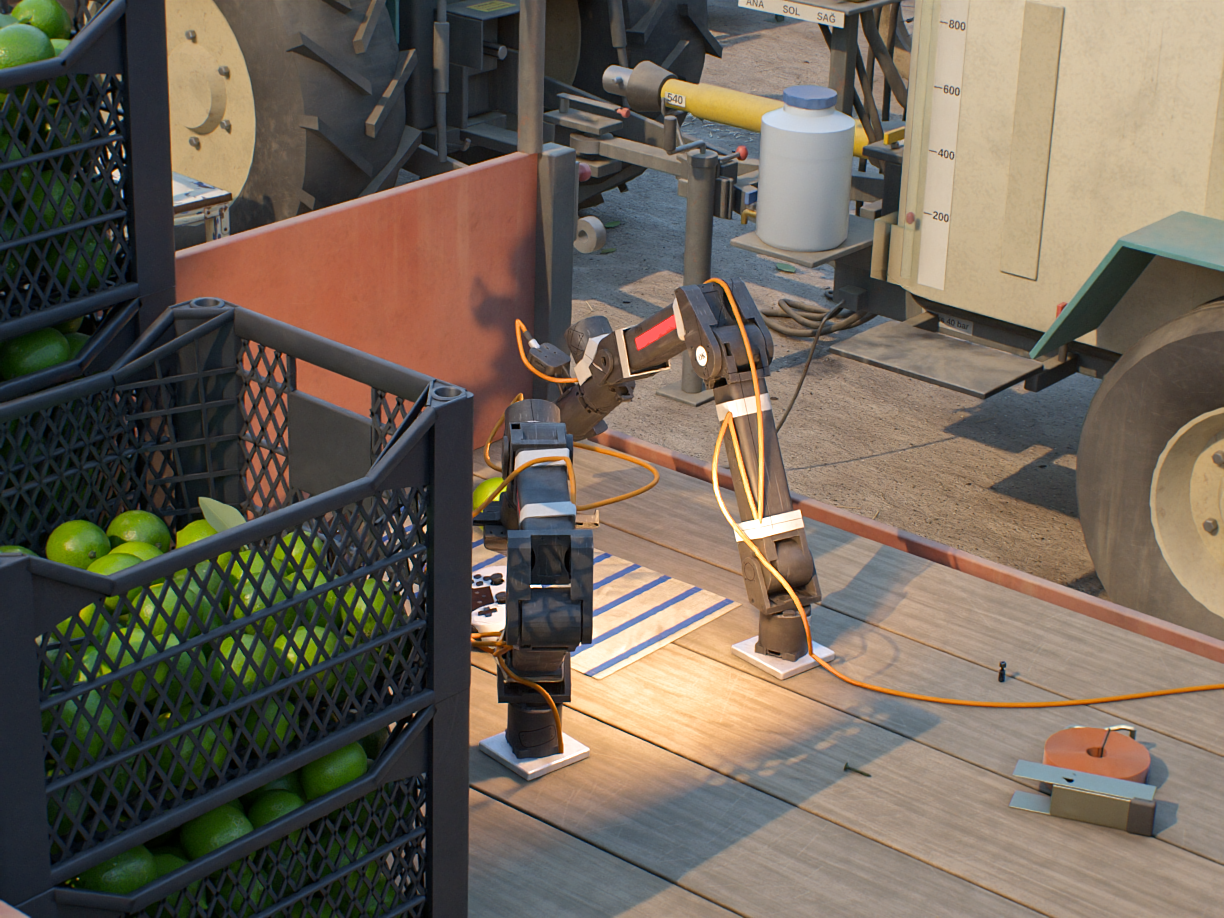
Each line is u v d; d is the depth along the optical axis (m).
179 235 6.031
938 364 4.748
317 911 2.276
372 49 5.723
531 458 2.653
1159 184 4.514
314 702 2.192
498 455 3.606
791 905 2.558
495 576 3.105
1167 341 4.341
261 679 2.131
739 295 3.049
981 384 4.659
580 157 6.088
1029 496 5.321
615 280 6.525
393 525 2.202
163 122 2.391
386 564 2.199
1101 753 2.805
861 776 2.800
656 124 6.336
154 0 2.341
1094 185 4.600
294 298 3.249
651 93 5.848
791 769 2.810
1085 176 4.607
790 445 5.539
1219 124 4.395
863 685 2.988
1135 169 4.536
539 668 2.734
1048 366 4.798
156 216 2.416
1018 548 5.086
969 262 4.825
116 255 2.497
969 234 4.807
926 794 2.769
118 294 2.405
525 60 3.478
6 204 2.279
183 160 6.121
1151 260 4.553
